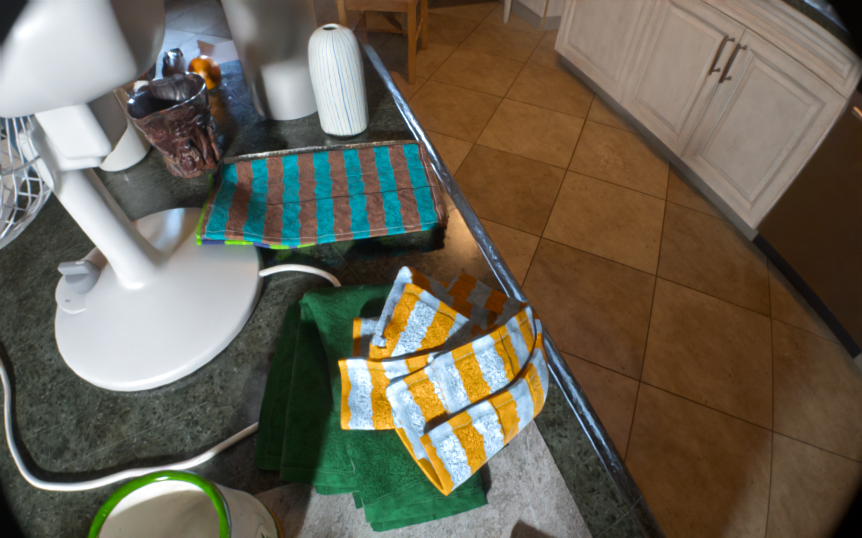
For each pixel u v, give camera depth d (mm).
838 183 1187
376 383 298
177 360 339
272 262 423
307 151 494
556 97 2280
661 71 1761
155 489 219
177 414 328
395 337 291
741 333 1399
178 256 381
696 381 1295
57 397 331
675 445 1175
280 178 467
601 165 1931
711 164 1676
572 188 1832
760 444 1165
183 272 372
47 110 212
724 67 1466
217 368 353
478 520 286
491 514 288
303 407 312
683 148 1778
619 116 2183
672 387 1285
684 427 1207
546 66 2494
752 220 1555
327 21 2880
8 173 216
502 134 2063
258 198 444
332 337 325
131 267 341
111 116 247
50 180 260
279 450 309
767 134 1390
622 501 292
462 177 1868
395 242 440
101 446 308
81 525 271
